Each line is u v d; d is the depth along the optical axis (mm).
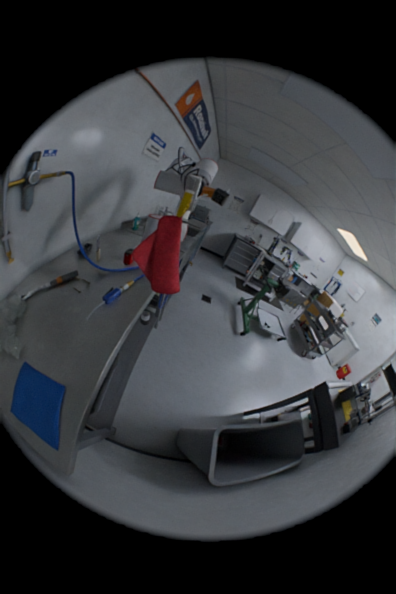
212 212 3246
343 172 590
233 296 2656
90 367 242
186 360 1310
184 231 765
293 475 169
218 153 1945
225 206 3112
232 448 683
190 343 1488
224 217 3299
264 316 2272
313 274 3884
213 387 1191
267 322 2172
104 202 564
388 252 866
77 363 225
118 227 867
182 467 387
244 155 1714
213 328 1811
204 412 961
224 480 187
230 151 1750
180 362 1265
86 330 302
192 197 295
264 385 1408
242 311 2160
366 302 2151
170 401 933
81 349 257
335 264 3492
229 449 691
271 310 2945
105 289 444
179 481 210
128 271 579
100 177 398
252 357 1693
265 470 236
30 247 200
